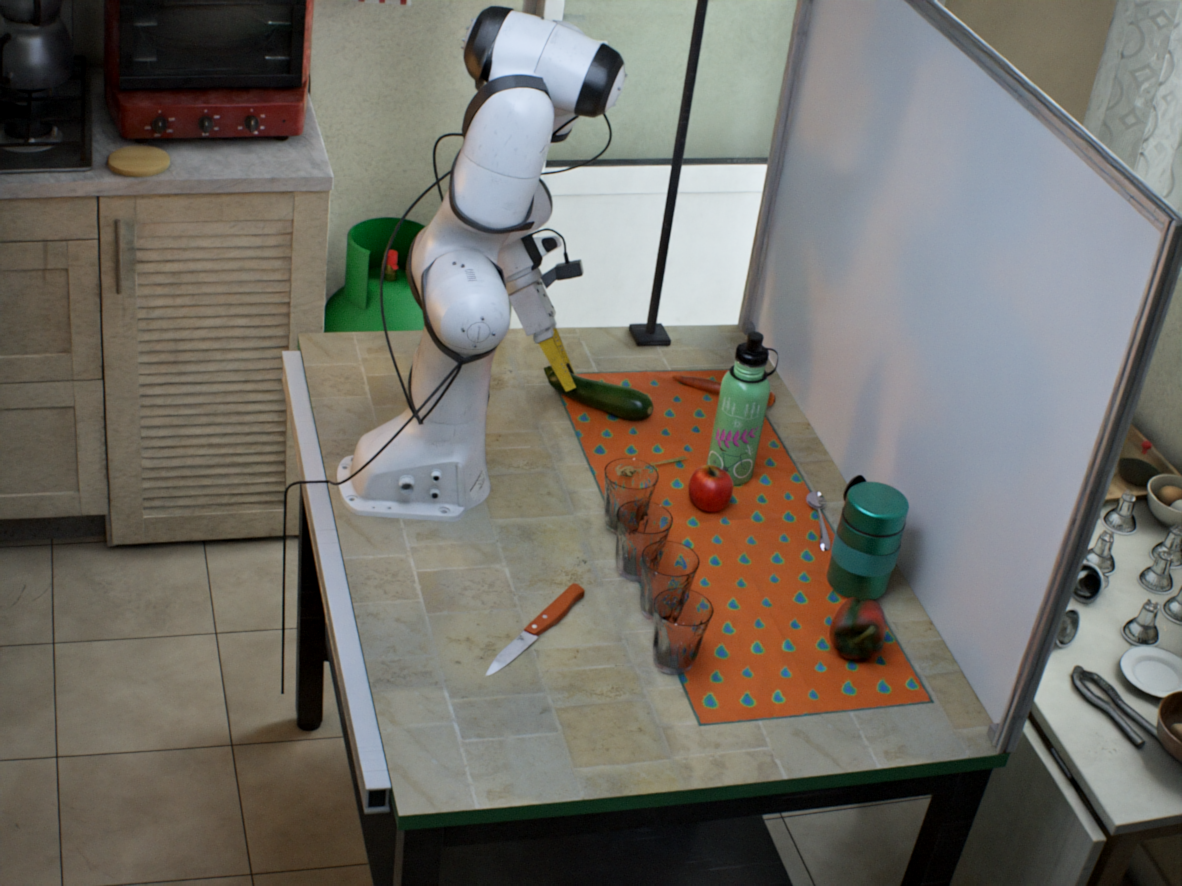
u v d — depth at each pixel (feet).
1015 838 7.963
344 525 7.841
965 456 7.415
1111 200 6.197
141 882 9.390
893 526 7.608
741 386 8.217
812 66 8.857
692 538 8.096
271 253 10.909
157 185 10.321
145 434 11.406
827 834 10.436
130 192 10.296
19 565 11.591
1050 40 13.763
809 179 8.970
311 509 7.927
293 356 9.043
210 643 11.199
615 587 7.711
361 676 7.006
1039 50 13.791
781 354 9.458
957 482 7.496
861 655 7.412
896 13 7.862
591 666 7.233
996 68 6.850
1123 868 7.657
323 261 11.032
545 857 8.972
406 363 9.106
